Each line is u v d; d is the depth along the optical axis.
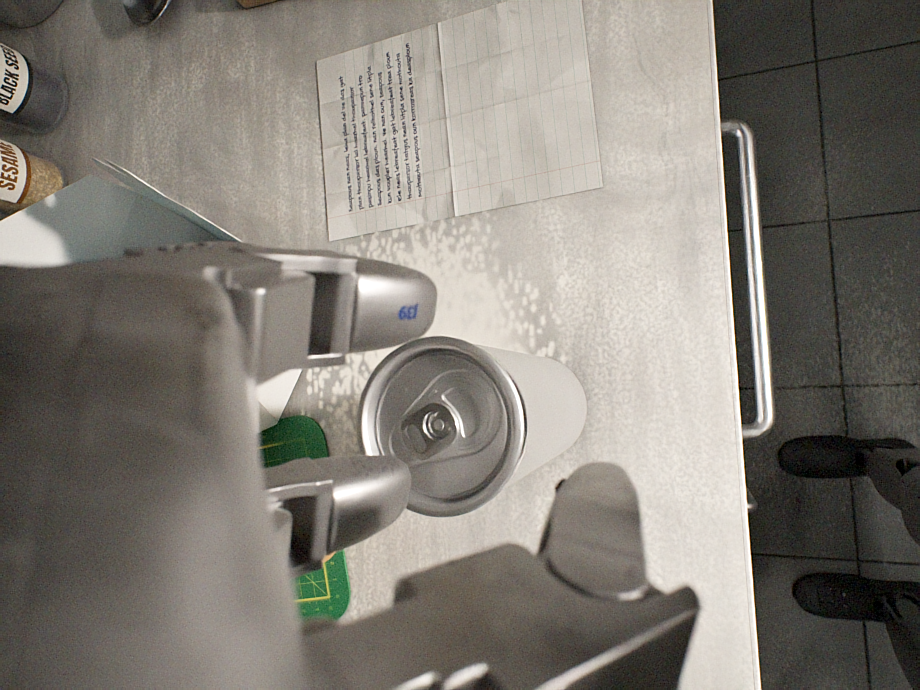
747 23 1.165
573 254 0.343
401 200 0.382
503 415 0.193
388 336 0.152
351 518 0.160
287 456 0.396
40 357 0.056
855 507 1.052
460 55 0.375
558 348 0.343
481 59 0.370
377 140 0.391
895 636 0.840
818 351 1.087
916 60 1.067
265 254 0.128
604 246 0.338
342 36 0.407
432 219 0.374
